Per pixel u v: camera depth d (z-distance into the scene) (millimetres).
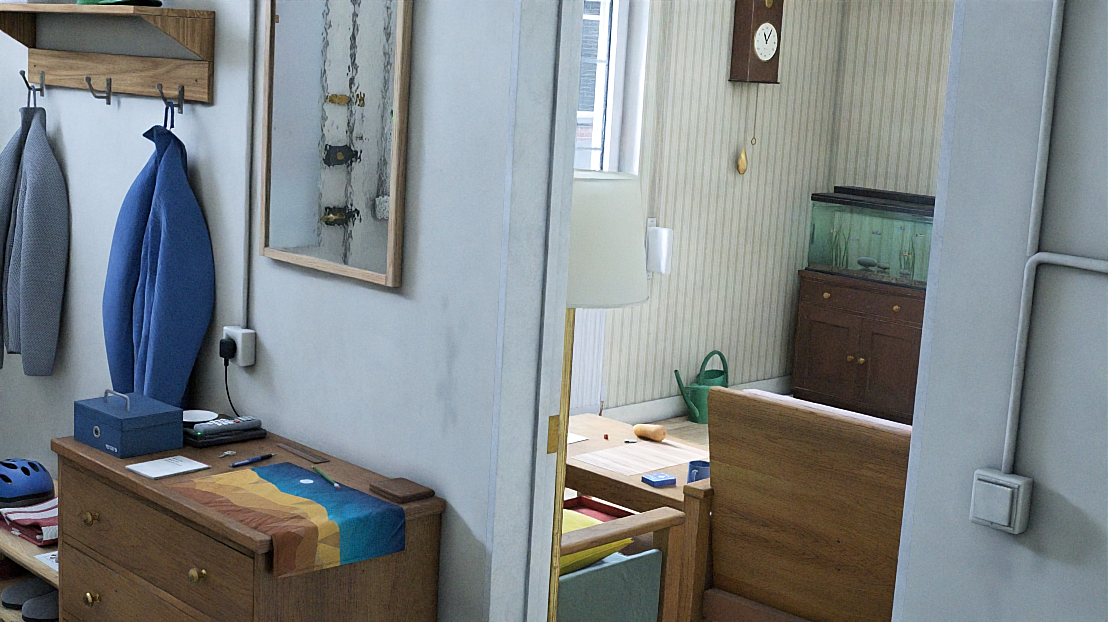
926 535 2254
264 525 2826
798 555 4100
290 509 2933
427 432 3093
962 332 2182
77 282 4156
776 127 7831
